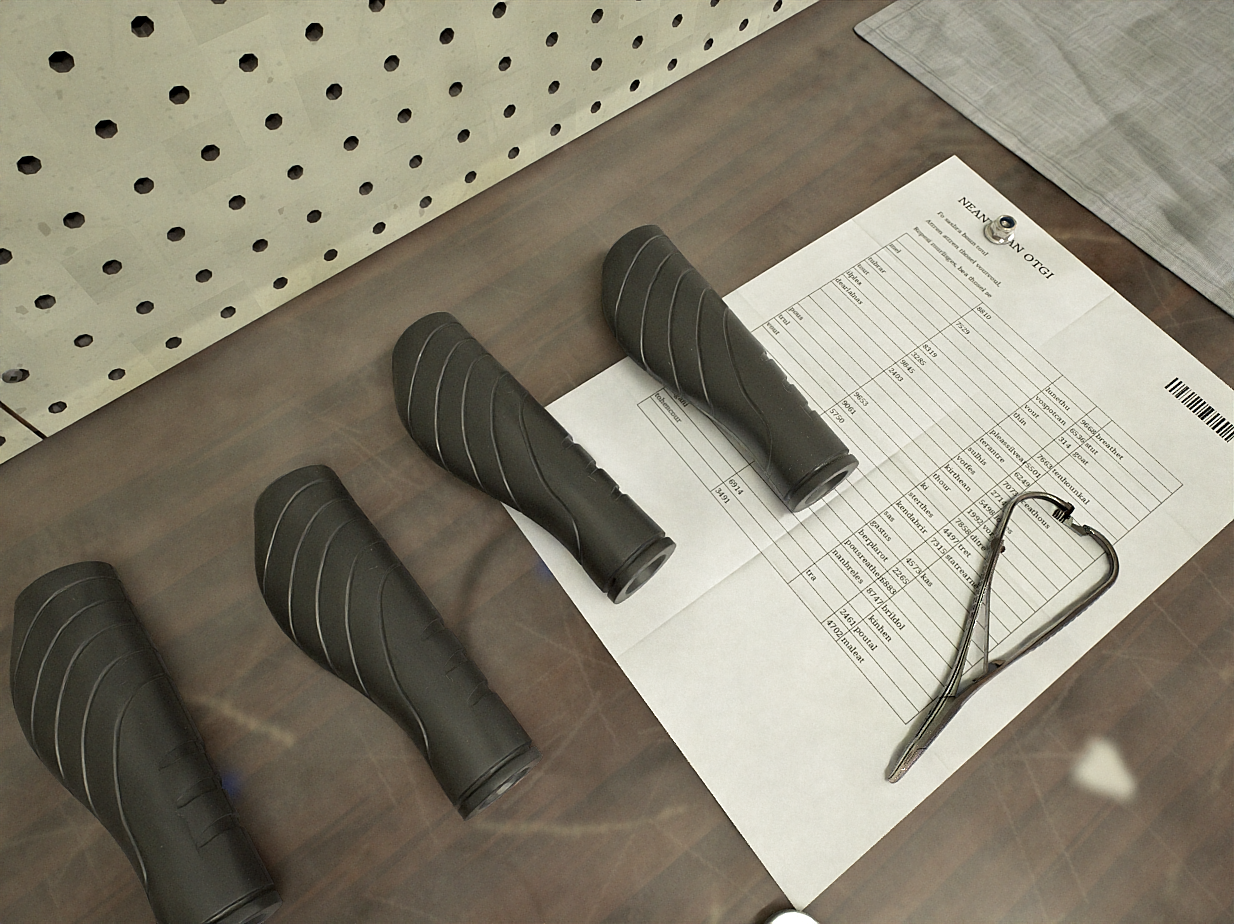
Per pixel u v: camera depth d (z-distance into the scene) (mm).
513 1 335
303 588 295
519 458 315
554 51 371
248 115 297
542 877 284
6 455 339
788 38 467
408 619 288
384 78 322
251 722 303
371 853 286
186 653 313
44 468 344
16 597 321
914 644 320
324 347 372
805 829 291
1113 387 372
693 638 319
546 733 304
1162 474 354
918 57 461
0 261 278
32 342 308
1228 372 379
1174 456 358
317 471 314
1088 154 432
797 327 382
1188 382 375
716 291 391
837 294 391
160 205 300
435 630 292
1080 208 419
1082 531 340
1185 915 284
